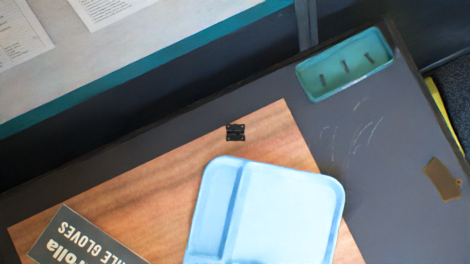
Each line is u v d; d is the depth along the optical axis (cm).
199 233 237.1
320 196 237.0
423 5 270.2
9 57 194.6
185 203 238.8
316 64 242.8
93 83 223.7
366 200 236.9
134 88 236.2
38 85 212.6
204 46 231.7
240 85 245.6
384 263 234.2
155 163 240.9
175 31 217.8
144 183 240.2
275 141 240.1
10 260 239.3
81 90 224.3
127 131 259.5
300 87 242.4
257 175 238.7
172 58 230.0
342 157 238.9
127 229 238.6
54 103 224.3
